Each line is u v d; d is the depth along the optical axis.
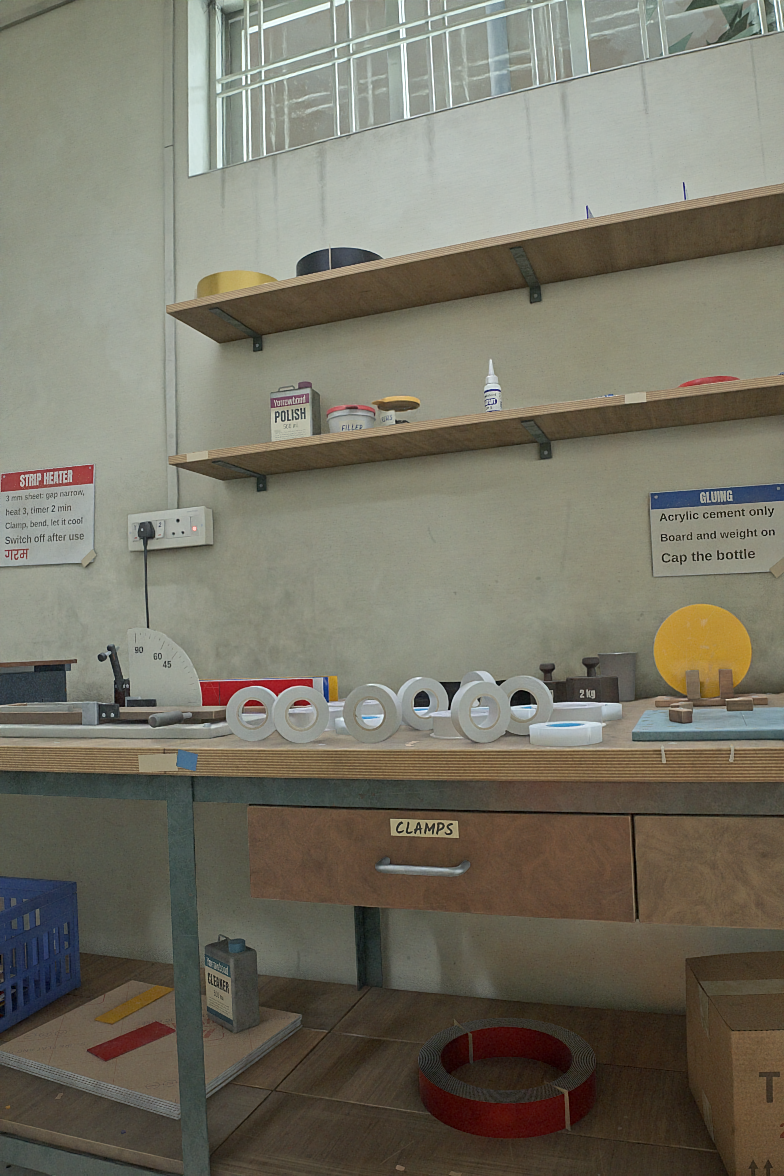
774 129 1.538
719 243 1.512
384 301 1.727
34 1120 1.204
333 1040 1.445
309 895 1.047
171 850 1.113
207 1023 1.475
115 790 1.153
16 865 2.051
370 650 1.760
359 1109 1.218
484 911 0.971
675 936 1.525
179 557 1.932
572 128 1.671
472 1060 1.339
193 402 1.942
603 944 1.568
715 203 1.369
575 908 0.936
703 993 1.116
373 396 1.789
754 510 1.515
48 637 2.050
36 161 2.155
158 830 1.914
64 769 1.143
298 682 1.579
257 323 1.813
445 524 1.719
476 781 0.982
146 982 1.732
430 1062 1.255
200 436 1.930
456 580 1.705
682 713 0.990
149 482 1.972
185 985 1.095
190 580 1.919
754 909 0.873
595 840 0.933
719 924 0.884
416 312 1.765
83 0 2.137
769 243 1.515
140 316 2.008
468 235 1.735
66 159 2.120
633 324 1.611
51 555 2.055
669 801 0.908
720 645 1.325
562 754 0.916
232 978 1.436
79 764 1.134
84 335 2.064
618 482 1.606
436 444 1.639
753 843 0.877
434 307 1.752
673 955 1.524
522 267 1.581
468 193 1.740
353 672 1.770
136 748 1.104
